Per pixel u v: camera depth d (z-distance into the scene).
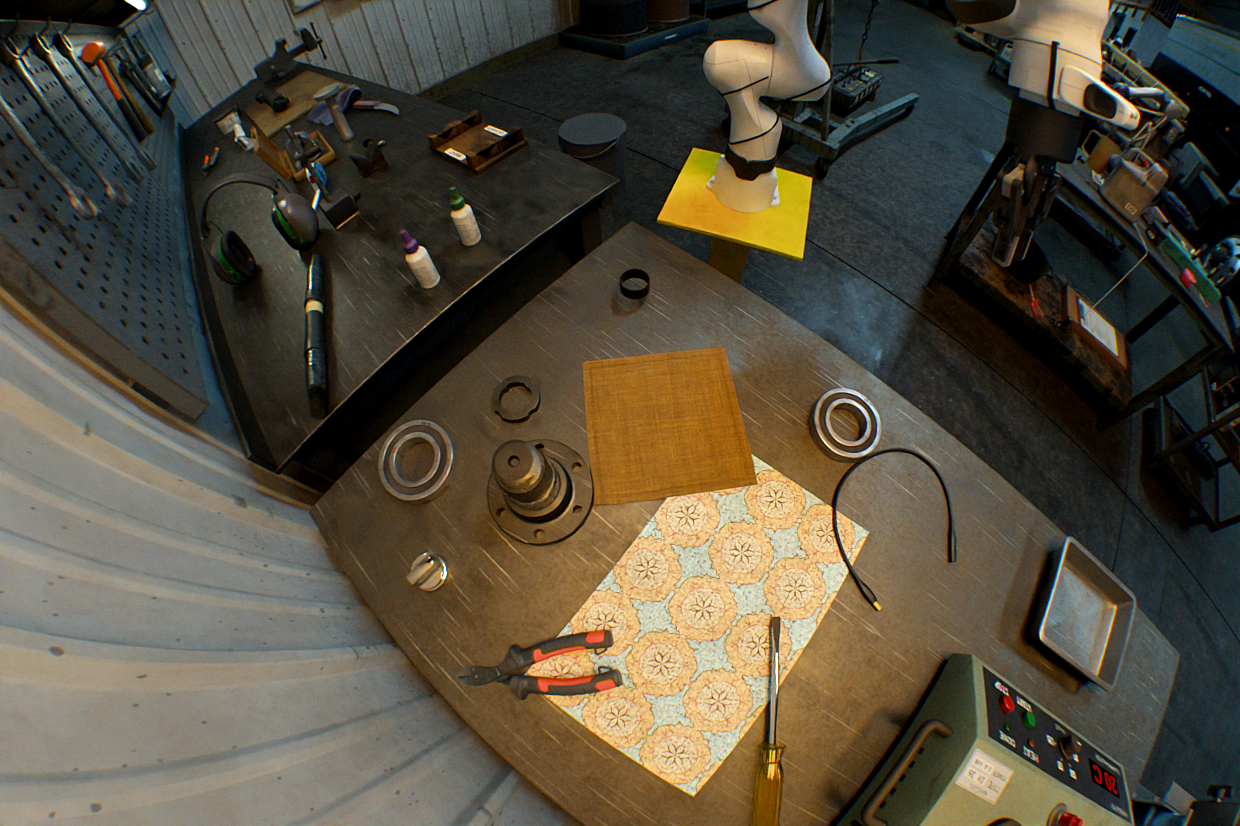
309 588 0.420
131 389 0.300
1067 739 0.232
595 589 0.456
